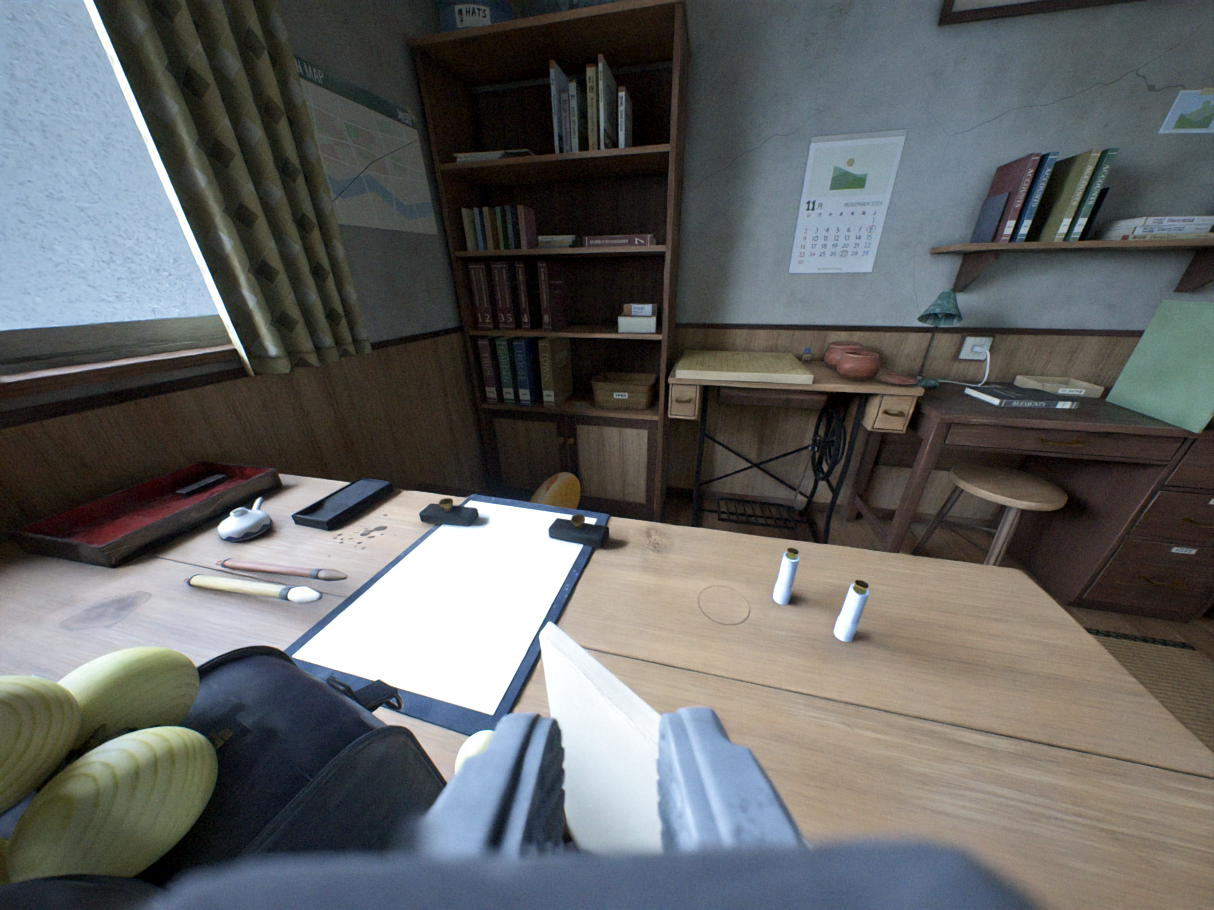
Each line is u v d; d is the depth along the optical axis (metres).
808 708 0.347
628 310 1.526
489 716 0.340
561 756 0.074
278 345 0.872
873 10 1.162
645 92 1.362
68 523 0.595
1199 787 0.289
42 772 0.109
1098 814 0.276
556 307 1.595
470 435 1.776
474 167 1.341
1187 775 0.297
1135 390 1.165
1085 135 1.169
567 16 1.100
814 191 1.378
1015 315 1.397
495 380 1.720
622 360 1.803
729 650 0.402
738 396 1.424
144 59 0.653
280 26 0.826
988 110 1.195
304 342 0.928
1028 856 0.256
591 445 1.717
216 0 0.719
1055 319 1.375
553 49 1.244
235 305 0.833
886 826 0.271
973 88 1.182
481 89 1.485
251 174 0.837
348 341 1.063
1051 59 1.121
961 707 0.346
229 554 0.552
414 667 0.383
